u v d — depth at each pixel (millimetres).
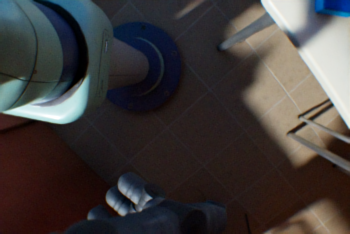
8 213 634
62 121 295
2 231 582
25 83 187
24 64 176
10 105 191
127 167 1171
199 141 1125
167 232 58
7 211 636
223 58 1022
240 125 1100
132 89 928
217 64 1030
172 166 1163
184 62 1032
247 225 1133
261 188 1186
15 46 164
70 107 285
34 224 681
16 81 180
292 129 1099
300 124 1091
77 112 290
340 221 1239
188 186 1191
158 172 1174
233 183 1181
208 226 73
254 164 1151
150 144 1135
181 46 1014
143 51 888
